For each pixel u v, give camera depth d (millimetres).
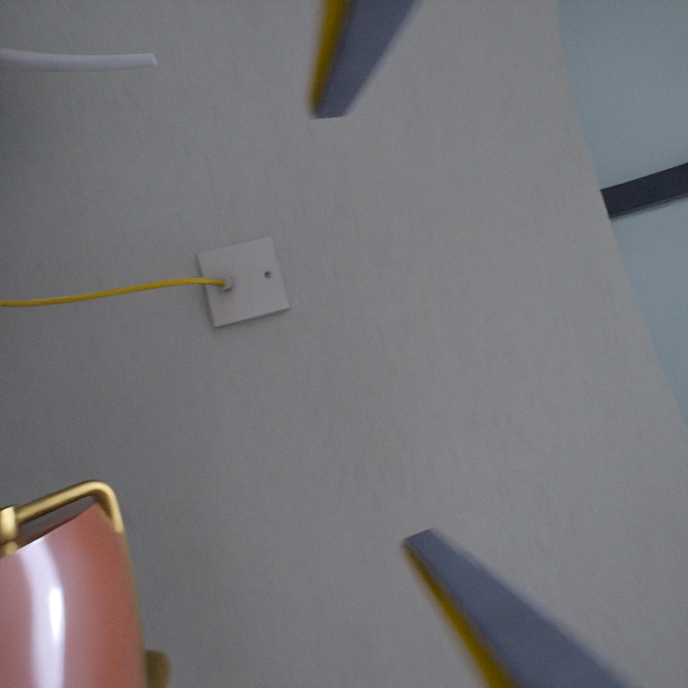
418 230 385
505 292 377
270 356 379
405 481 365
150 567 366
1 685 157
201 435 374
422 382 372
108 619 186
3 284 393
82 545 184
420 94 397
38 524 198
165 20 411
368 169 392
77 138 403
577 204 382
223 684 356
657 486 359
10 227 397
